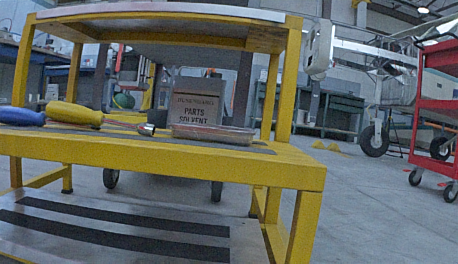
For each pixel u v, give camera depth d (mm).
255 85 5881
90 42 760
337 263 648
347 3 5807
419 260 682
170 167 329
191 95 939
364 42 3323
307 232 352
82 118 390
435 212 1184
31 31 500
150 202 899
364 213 1064
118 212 533
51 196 546
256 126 6096
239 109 877
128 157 324
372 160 3004
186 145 360
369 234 850
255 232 538
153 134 405
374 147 3333
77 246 378
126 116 2451
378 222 973
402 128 5223
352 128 6204
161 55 1263
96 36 725
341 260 665
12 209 438
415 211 1167
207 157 329
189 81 930
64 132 359
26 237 361
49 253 340
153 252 409
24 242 345
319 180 341
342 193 1342
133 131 455
